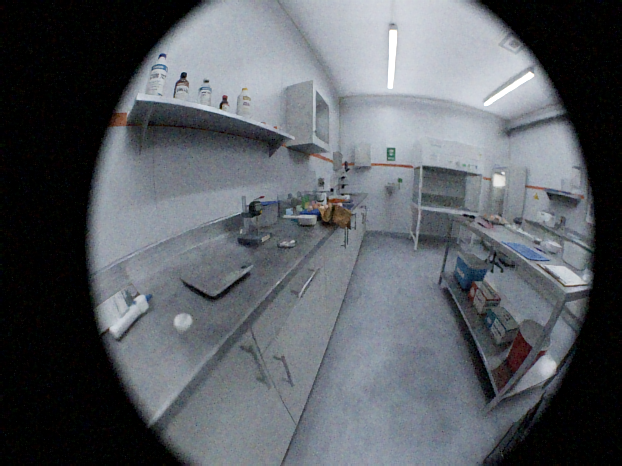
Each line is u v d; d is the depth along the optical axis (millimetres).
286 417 483
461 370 878
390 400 802
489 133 2534
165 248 478
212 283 352
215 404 202
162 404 84
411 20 913
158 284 328
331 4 819
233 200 959
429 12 720
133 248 345
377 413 732
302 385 658
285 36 1016
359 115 3230
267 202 960
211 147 713
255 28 659
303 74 1549
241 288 378
